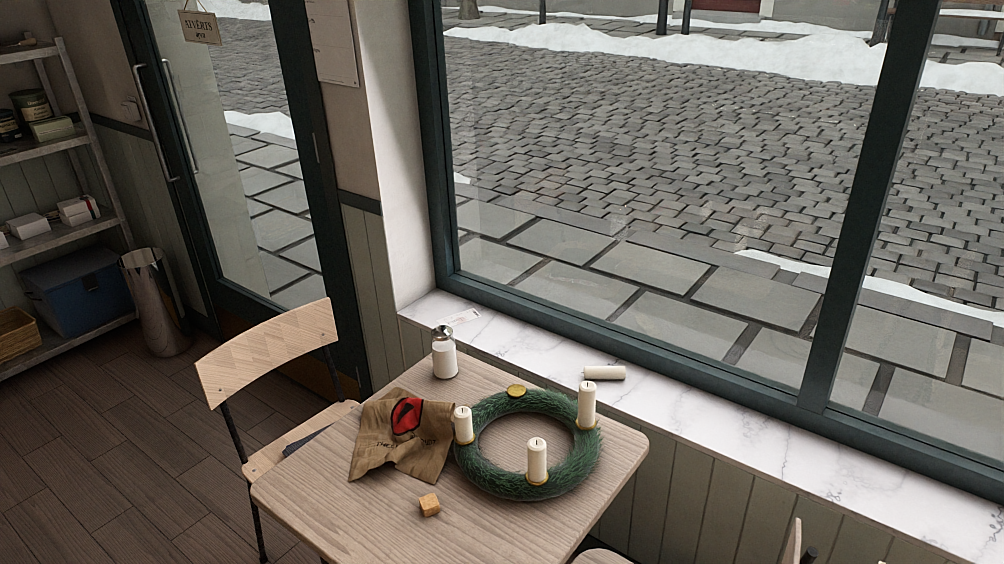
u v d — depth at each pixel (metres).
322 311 1.826
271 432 2.519
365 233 1.975
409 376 1.610
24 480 2.338
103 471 2.366
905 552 1.294
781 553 1.499
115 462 2.404
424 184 1.992
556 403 1.433
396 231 1.952
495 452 1.374
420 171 1.961
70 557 2.043
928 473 1.392
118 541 2.092
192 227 2.739
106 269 2.917
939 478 1.381
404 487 1.298
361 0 1.610
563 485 1.243
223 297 2.850
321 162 1.947
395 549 1.171
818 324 1.404
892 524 1.295
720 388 1.638
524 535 1.188
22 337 2.749
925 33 1.070
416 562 1.146
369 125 1.756
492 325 1.974
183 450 2.448
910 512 1.318
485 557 1.150
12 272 2.896
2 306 2.901
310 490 1.299
